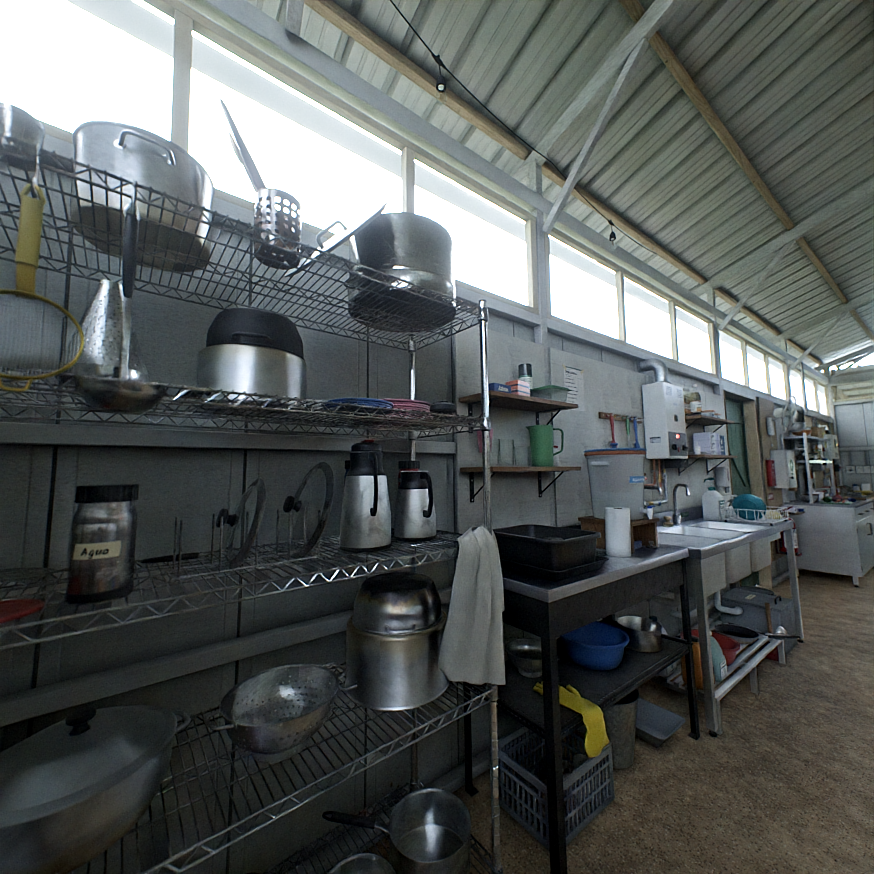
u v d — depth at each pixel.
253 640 1.238
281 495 1.370
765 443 4.637
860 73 2.489
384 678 1.104
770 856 1.378
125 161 0.837
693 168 2.838
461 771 1.694
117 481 1.110
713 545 2.134
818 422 6.460
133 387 0.620
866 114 2.738
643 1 1.905
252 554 1.114
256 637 1.252
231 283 1.330
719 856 1.376
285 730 0.867
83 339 0.642
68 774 0.685
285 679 1.096
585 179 2.734
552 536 1.838
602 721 1.435
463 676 1.113
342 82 1.596
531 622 1.425
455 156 1.950
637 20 1.908
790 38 2.194
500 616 1.188
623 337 2.856
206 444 1.204
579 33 1.965
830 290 4.954
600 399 2.560
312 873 1.291
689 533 2.867
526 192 2.277
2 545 0.973
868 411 6.973
